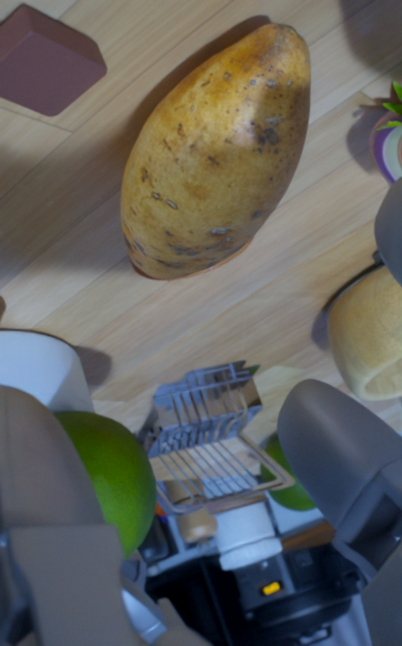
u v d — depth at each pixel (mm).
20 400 119
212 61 229
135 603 397
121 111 258
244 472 868
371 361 449
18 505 102
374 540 185
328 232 398
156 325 431
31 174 272
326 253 420
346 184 358
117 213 316
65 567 96
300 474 187
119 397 516
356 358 457
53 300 364
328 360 595
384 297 441
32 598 92
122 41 227
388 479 169
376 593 165
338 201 371
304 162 329
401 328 434
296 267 426
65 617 91
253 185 235
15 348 367
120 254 347
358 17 252
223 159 229
